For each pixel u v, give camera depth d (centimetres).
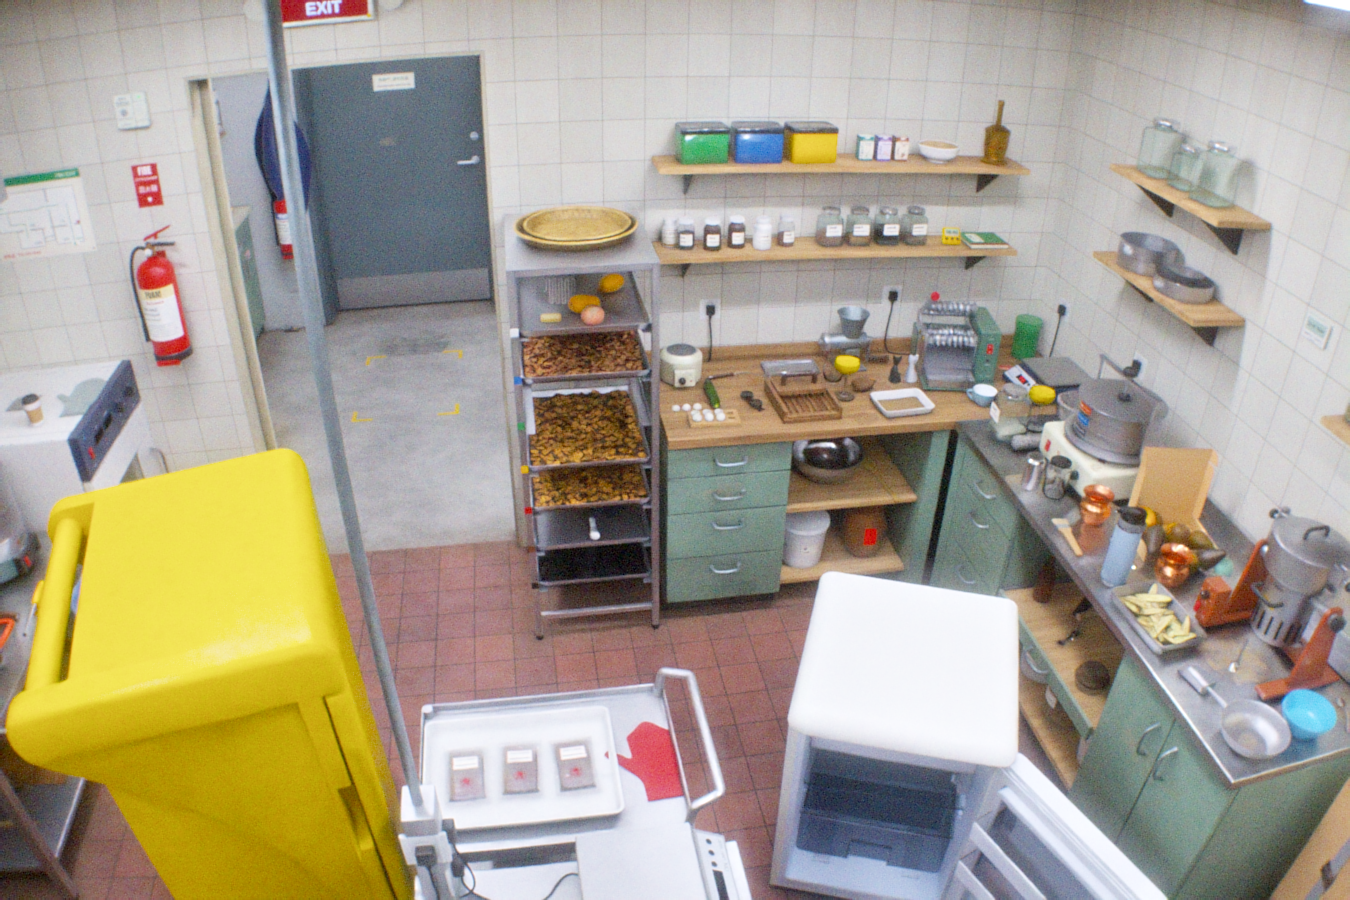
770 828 298.6
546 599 393.1
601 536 361.0
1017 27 336.5
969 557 354.9
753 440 341.3
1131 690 253.1
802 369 384.1
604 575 366.0
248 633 178.2
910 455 380.9
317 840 204.0
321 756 190.2
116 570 193.3
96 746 165.9
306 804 197.2
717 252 349.5
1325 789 221.5
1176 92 293.4
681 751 326.0
